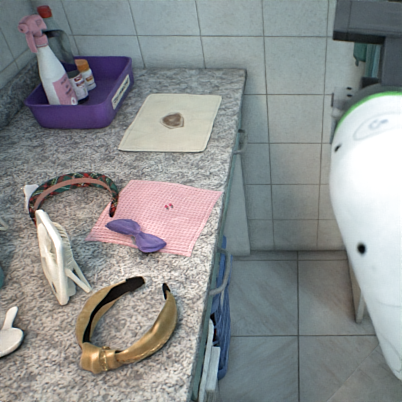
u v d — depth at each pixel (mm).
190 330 717
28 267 811
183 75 1404
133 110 1238
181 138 1131
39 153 1078
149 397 635
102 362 632
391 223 281
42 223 709
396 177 267
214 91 1327
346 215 300
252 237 2011
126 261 825
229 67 1459
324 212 1913
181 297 766
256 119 1595
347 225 306
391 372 753
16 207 932
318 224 1962
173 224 899
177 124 1180
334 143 366
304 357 1670
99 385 647
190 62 1446
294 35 1392
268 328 1761
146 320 730
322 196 1851
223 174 1026
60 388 643
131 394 638
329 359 1665
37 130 1155
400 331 331
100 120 1145
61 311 741
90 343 688
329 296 1882
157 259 830
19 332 694
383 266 303
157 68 1458
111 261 824
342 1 387
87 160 1059
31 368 665
